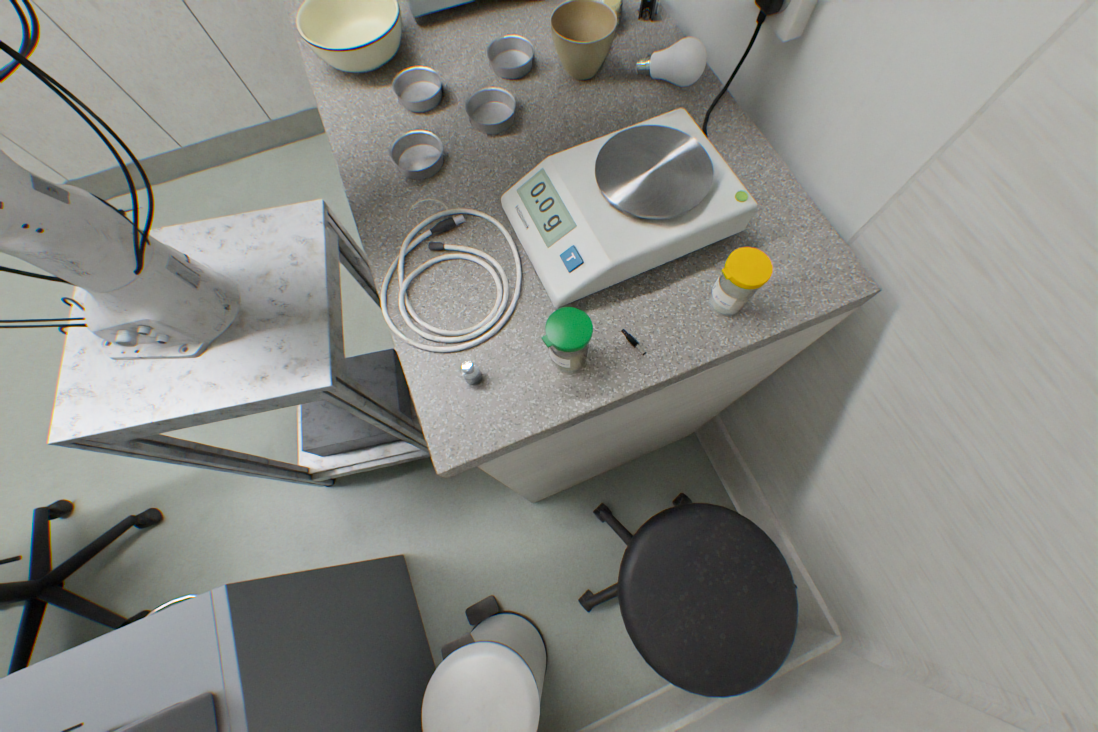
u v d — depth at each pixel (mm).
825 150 598
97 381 671
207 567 1292
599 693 1177
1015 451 514
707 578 756
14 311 1587
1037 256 424
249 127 1725
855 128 547
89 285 544
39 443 1423
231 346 688
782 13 549
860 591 925
